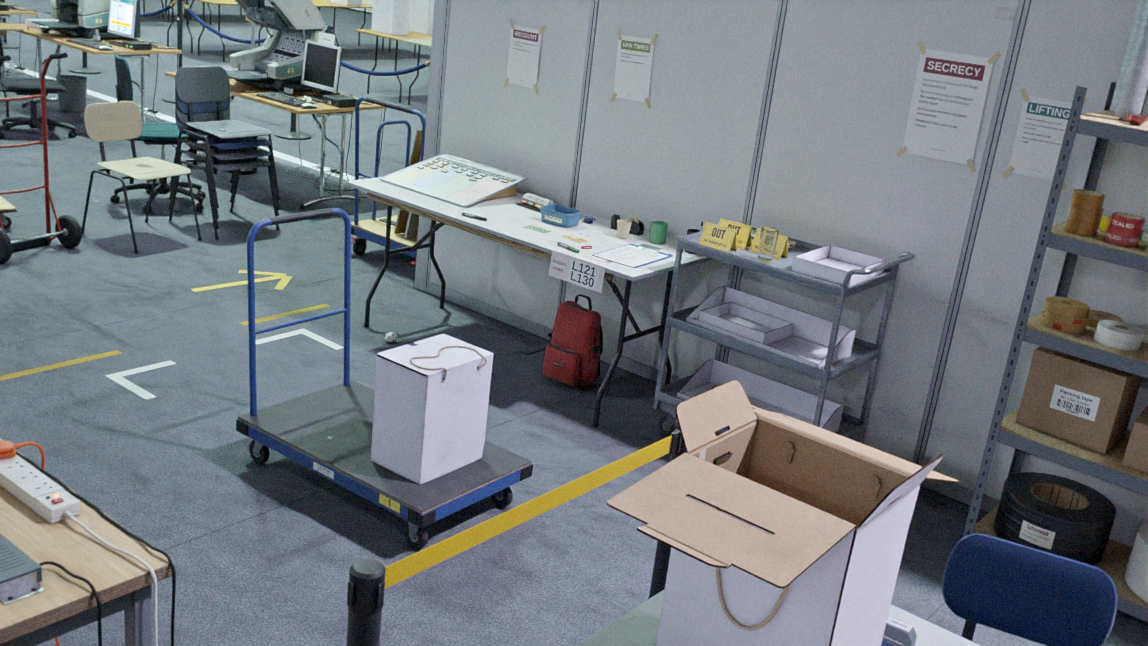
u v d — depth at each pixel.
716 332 4.942
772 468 2.265
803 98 5.018
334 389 4.797
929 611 4.050
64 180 8.246
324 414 4.557
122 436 4.624
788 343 4.897
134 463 4.424
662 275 5.674
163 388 5.099
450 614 3.711
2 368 5.110
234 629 3.511
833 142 4.968
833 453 2.173
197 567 3.805
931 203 4.744
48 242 6.798
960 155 4.626
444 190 5.827
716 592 2.095
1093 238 3.998
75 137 9.580
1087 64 4.269
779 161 5.149
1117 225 3.928
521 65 5.983
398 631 3.594
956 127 4.615
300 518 4.174
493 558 4.062
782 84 5.069
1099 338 4.042
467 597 3.813
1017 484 4.439
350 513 4.248
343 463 4.182
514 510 2.476
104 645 3.370
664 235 5.390
